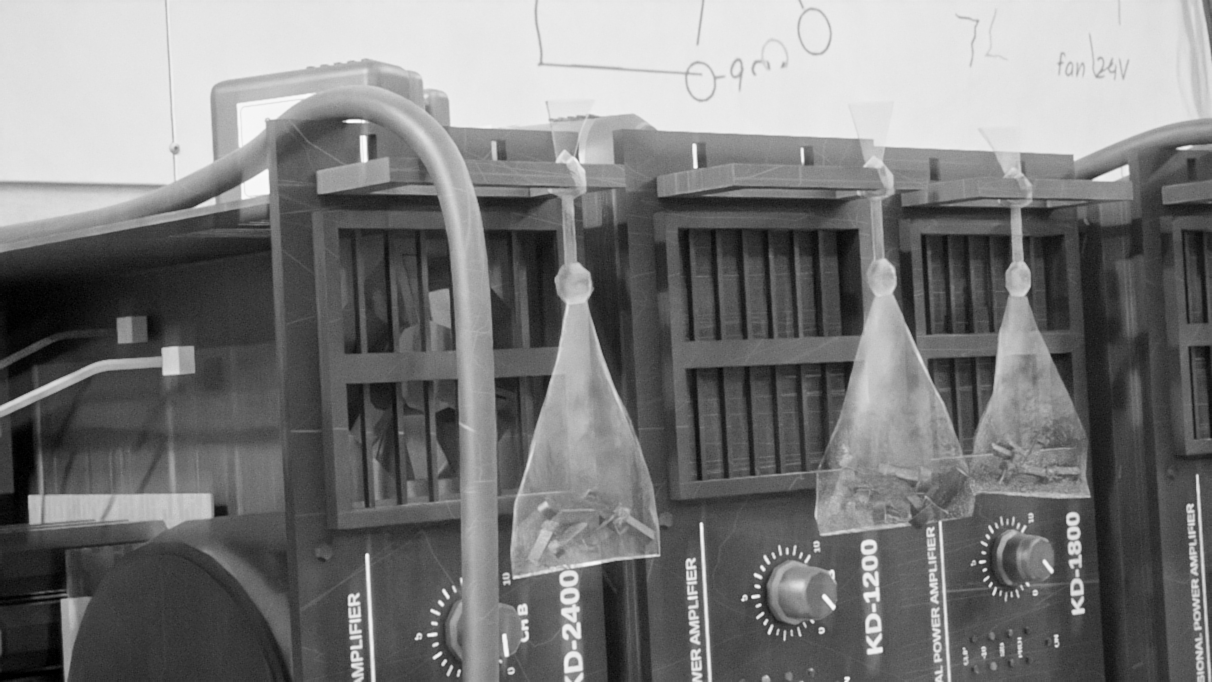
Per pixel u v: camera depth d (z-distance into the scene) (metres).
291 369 0.825
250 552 0.942
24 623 1.082
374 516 0.836
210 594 0.935
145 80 1.664
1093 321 1.133
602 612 0.912
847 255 0.988
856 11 2.128
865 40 2.134
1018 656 1.076
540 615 0.892
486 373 0.792
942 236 1.063
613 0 1.945
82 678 1.018
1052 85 2.298
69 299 1.229
